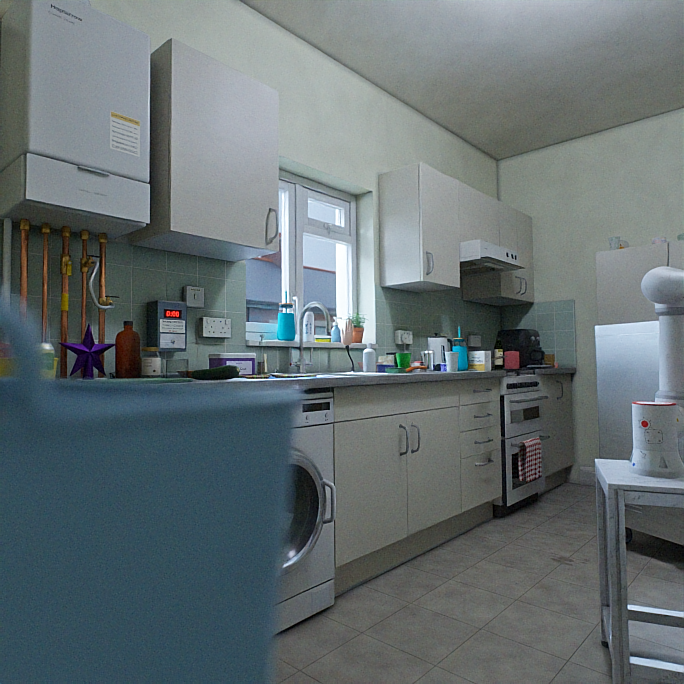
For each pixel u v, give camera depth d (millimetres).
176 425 191
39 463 158
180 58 1932
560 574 2352
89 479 169
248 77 2167
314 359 2830
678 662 1660
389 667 1648
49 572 161
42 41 1604
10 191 1643
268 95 2245
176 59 1920
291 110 2787
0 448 150
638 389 2567
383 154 3382
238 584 213
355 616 1981
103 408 170
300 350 2627
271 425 223
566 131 4046
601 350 2769
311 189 3095
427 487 2569
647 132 3835
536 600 2099
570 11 2656
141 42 1846
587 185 4108
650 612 1706
